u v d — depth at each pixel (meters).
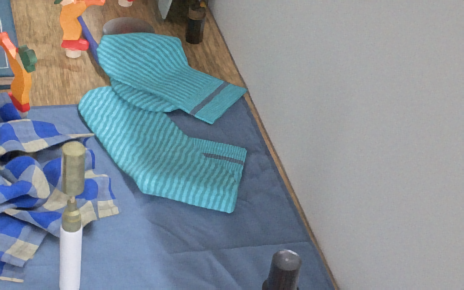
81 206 0.812
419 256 0.664
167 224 0.840
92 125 0.929
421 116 0.649
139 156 0.901
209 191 0.854
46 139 0.874
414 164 0.663
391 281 0.709
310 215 0.864
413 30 0.653
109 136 0.918
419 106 0.651
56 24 1.076
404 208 0.682
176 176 0.864
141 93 0.974
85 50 1.041
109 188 0.864
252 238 0.839
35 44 1.039
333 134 0.801
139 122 0.942
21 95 0.914
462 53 0.592
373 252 0.737
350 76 0.760
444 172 0.623
